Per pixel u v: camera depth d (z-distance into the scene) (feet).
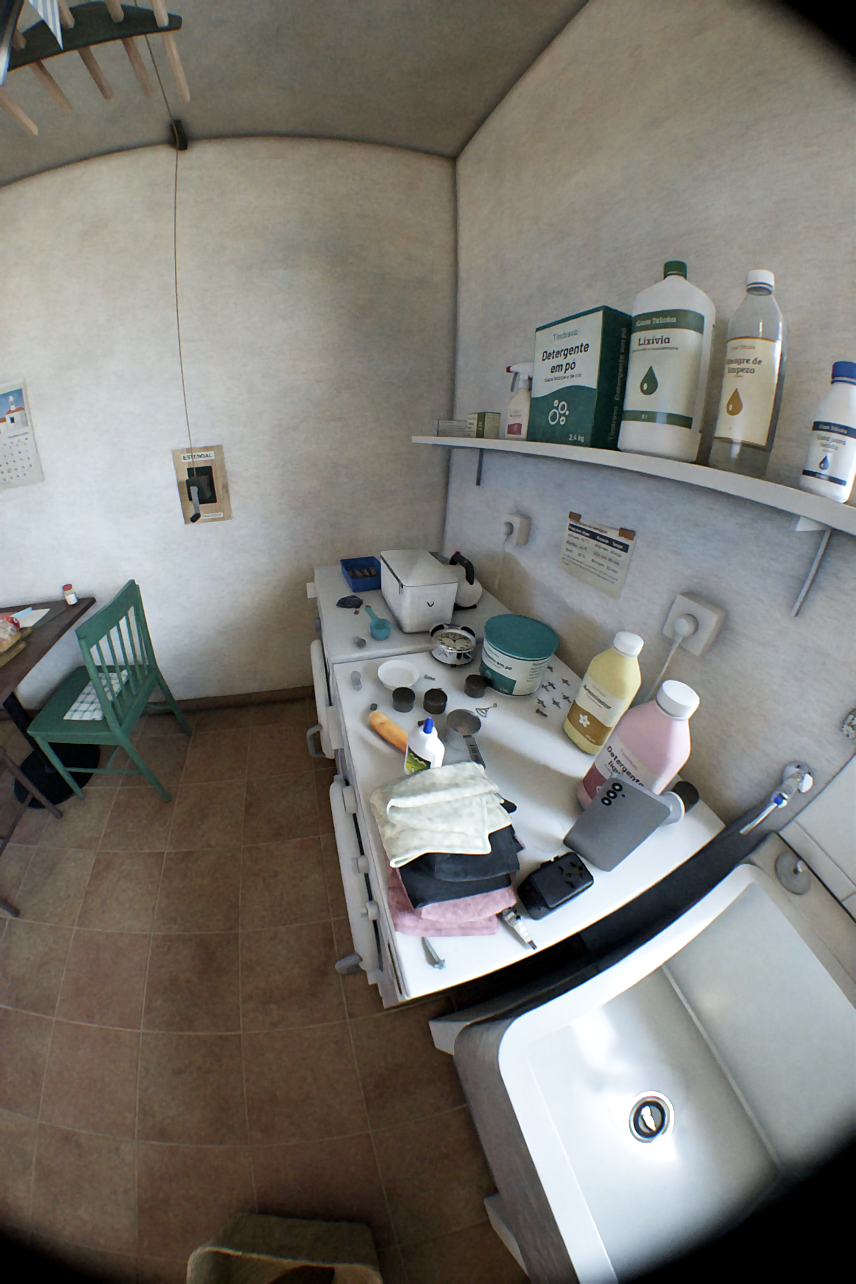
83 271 2.479
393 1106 1.236
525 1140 0.297
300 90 1.549
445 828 1.108
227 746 4.872
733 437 0.881
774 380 0.692
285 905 2.908
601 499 2.170
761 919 0.690
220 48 0.921
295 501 4.359
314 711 5.605
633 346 1.164
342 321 3.466
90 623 2.842
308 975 2.284
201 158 2.157
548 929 0.917
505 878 1.055
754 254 0.711
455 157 2.545
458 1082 1.377
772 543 1.078
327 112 1.880
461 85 1.436
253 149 2.227
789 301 0.671
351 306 3.399
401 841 1.102
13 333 2.531
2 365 2.653
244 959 2.366
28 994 1.477
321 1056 1.624
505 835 1.176
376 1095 1.326
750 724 1.195
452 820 1.148
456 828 1.112
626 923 1.778
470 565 3.027
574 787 1.480
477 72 1.248
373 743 1.819
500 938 0.919
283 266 3.034
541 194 1.778
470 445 2.510
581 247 1.682
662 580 1.759
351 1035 1.801
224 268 2.907
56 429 3.223
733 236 0.756
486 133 1.951
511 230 2.278
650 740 1.017
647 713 1.057
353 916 1.575
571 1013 0.619
